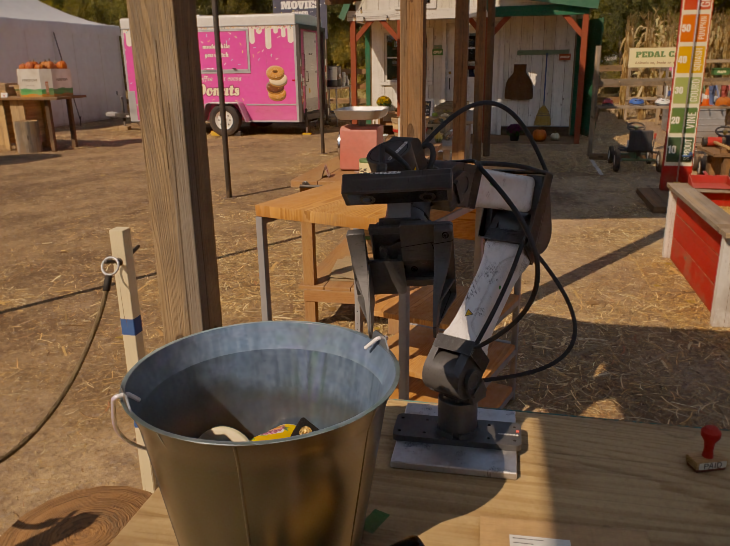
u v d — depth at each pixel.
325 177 3.462
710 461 0.988
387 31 12.774
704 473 0.989
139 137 13.537
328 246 5.306
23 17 15.606
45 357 3.361
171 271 1.275
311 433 0.662
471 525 0.887
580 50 11.022
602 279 4.412
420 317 2.492
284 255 5.077
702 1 6.432
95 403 2.895
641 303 3.971
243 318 3.835
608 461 1.023
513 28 12.297
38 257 5.127
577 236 5.487
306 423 0.895
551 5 10.875
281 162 9.828
